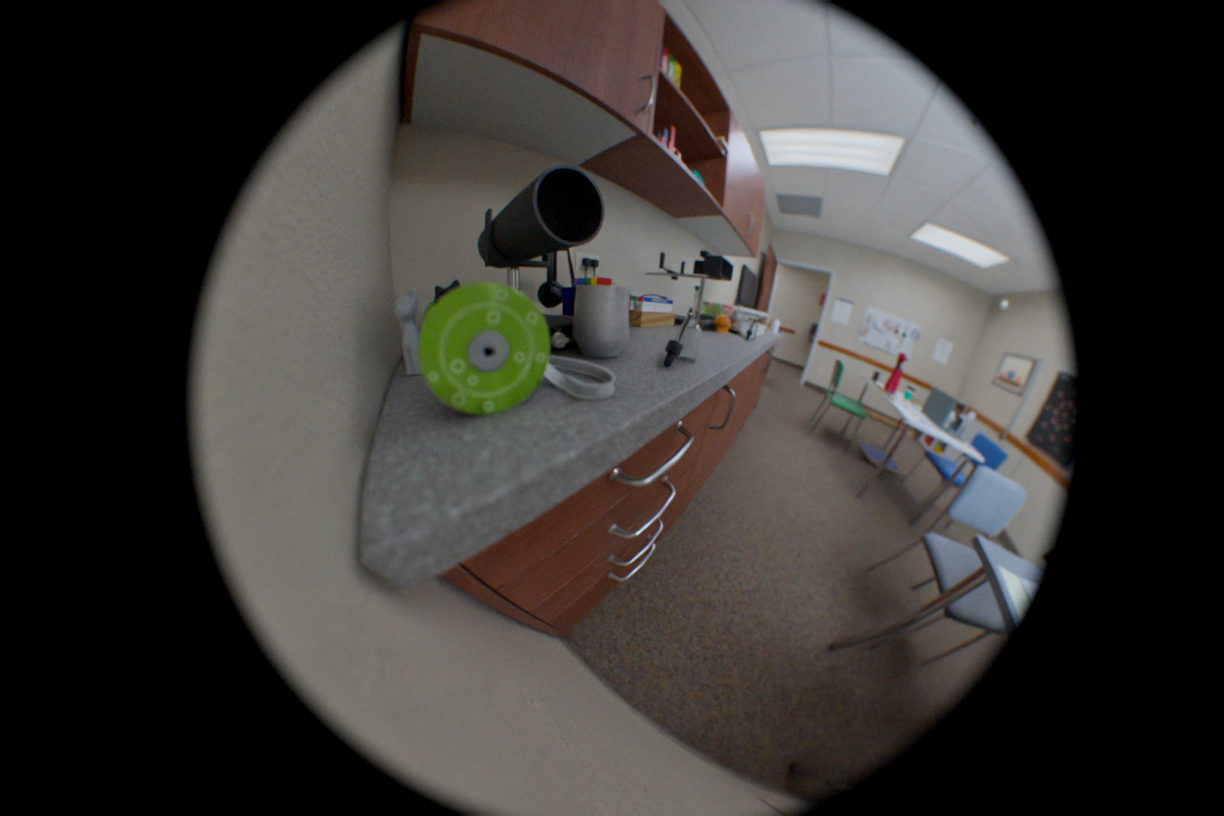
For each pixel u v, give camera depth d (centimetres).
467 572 12.9
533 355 16.3
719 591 67.2
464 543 8.3
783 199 169.9
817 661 33.1
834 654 32.8
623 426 16.0
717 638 50.2
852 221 146.1
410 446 10.5
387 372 20.4
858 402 165.2
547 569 22.4
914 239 99.3
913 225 83.5
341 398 7.9
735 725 21.4
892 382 112.8
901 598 38.8
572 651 39.9
